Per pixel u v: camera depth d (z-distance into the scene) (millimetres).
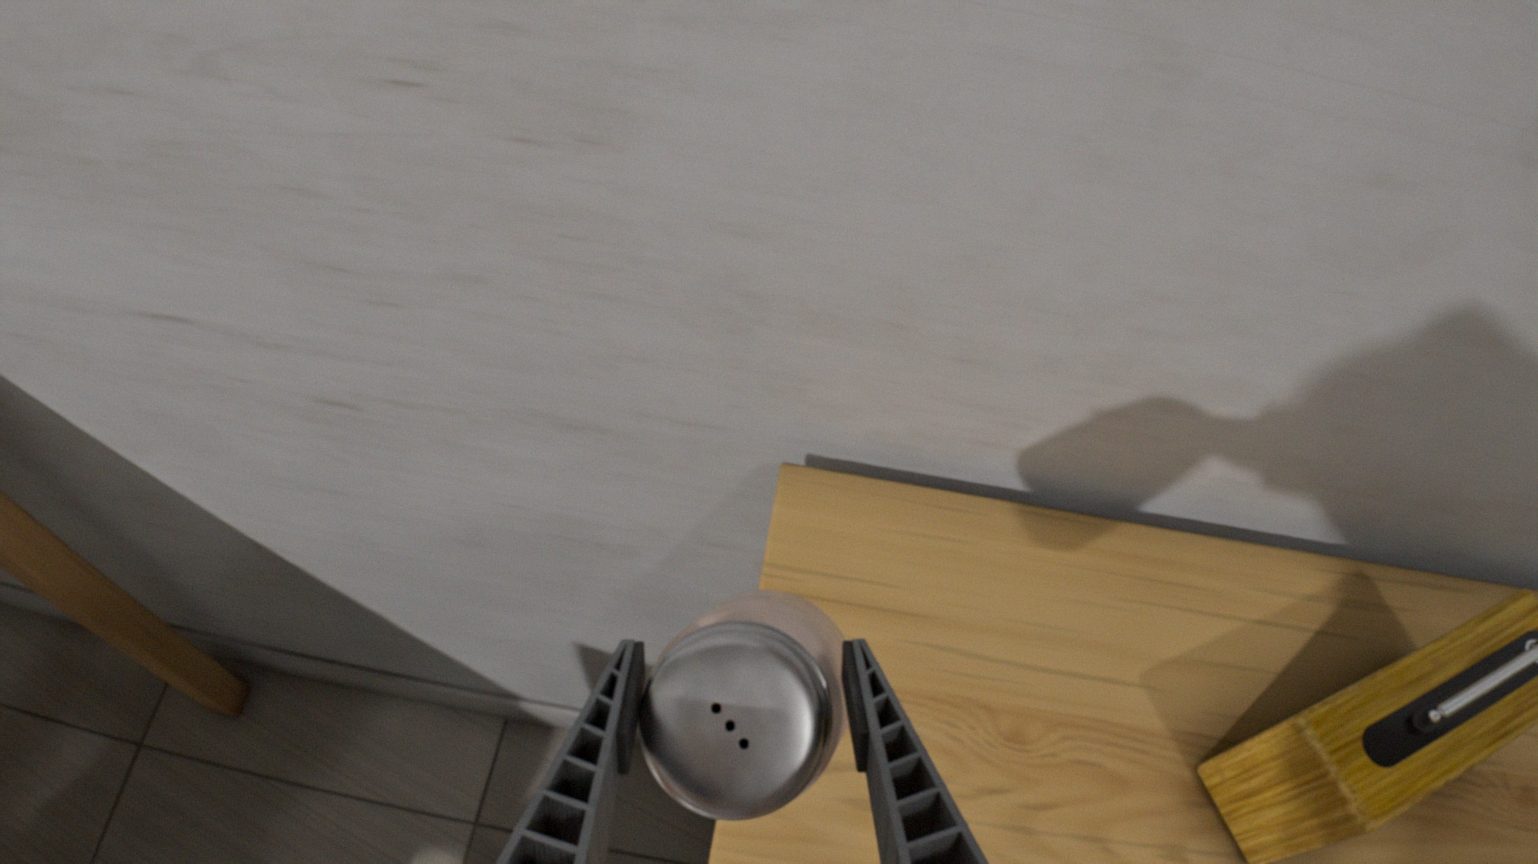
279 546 789
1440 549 511
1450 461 441
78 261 471
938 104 318
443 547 728
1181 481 493
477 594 809
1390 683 359
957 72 306
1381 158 305
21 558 717
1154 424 454
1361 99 287
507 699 1084
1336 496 482
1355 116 293
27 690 1095
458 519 678
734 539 636
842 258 389
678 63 320
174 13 325
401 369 515
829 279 401
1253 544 501
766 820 404
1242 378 415
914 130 329
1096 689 449
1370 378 400
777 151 346
